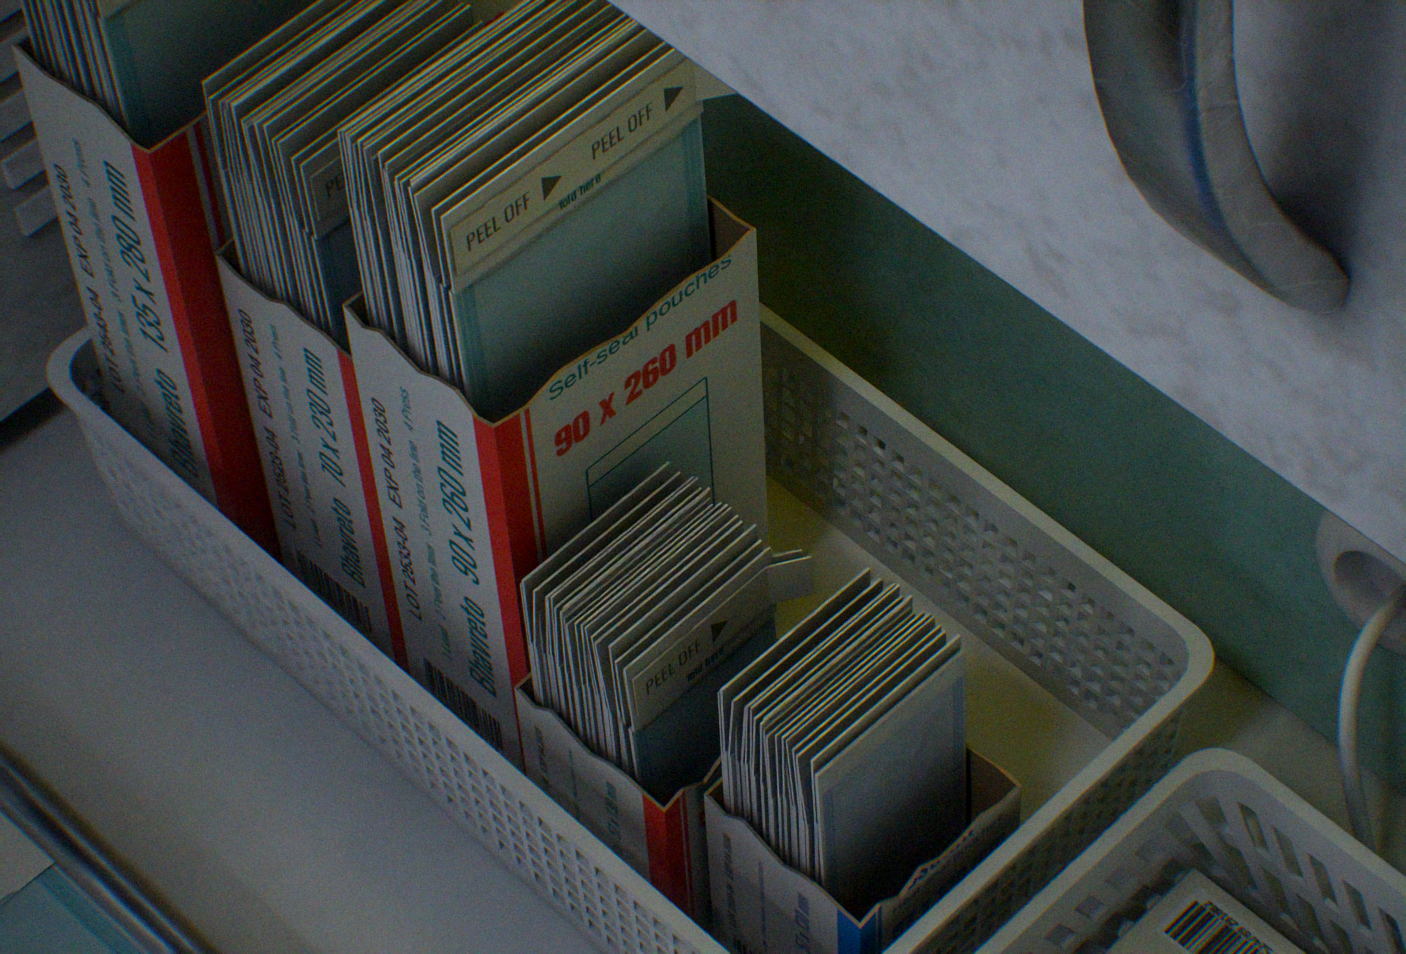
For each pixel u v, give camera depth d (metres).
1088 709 1.106
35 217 1.121
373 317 0.974
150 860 1.097
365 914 1.083
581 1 0.940
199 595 1.153
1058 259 0.424
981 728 1.114
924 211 0.440
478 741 1.027
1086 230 0.416
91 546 1.173
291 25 0.981
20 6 1.060
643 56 0.931
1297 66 0.367
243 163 0.981
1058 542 1.064
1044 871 1.038
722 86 0.949
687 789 1.002
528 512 0.982
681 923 0.987
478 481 0.974
